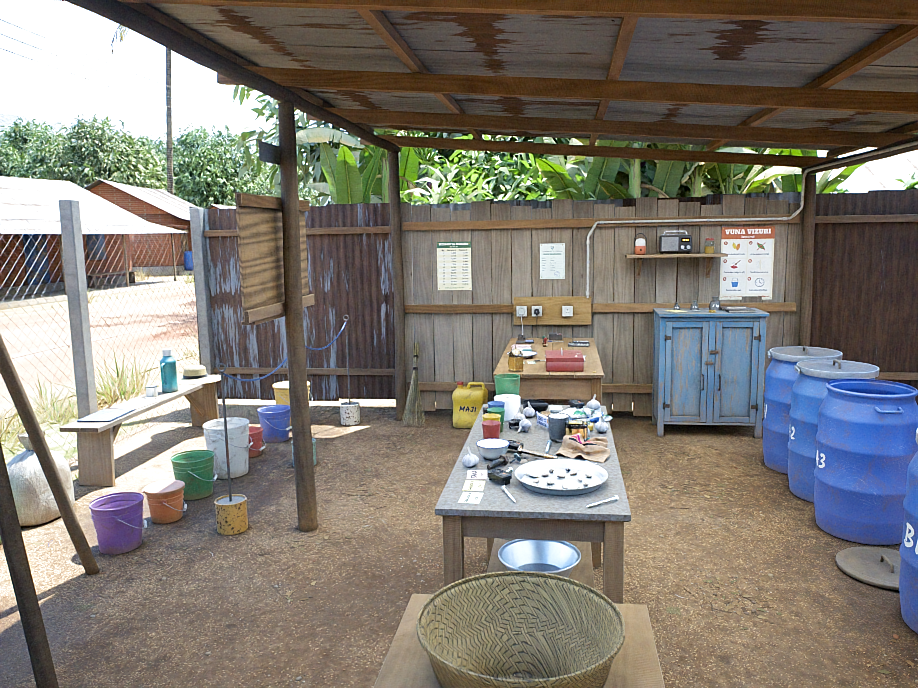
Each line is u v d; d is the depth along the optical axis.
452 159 12.849
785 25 2.709
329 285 6.972
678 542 3.880
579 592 1.810
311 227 6.910
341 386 7.111
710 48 3.093
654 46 3.121
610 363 6.297
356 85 3.728
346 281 6.953
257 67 3.781
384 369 6.996
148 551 3.892
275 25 3.173
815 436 4.324
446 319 6.430
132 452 5.703
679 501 4.463
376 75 3.707
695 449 5.508
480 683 1.465
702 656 2.843
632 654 1.722
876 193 6.215
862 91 3.422
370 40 3.341
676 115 4.868
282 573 3.609
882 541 3.785
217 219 7.035
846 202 6.262
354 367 7.071
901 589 3.049
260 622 3.155
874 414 3.708
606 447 2.816
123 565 3.731
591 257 6.182
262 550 3.878
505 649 1.821
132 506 3.857
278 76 3.774
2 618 3.228
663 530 4.038
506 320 6.358
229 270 7.089
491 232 6.263
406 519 4.262
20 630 3.126
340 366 7.082
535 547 3.145
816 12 2.166
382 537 4.015
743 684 2.664
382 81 3.708
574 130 4.934
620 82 3.555
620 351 6.269
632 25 2.670
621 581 2.271
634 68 3.568
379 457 5.456
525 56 3.422
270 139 13.724
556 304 6.219
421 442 5.828
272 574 3.600
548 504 2.300
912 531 2.949
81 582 3.554
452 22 2.986
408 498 4.600
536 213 6.188
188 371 6.188
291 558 3.775
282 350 7.143
